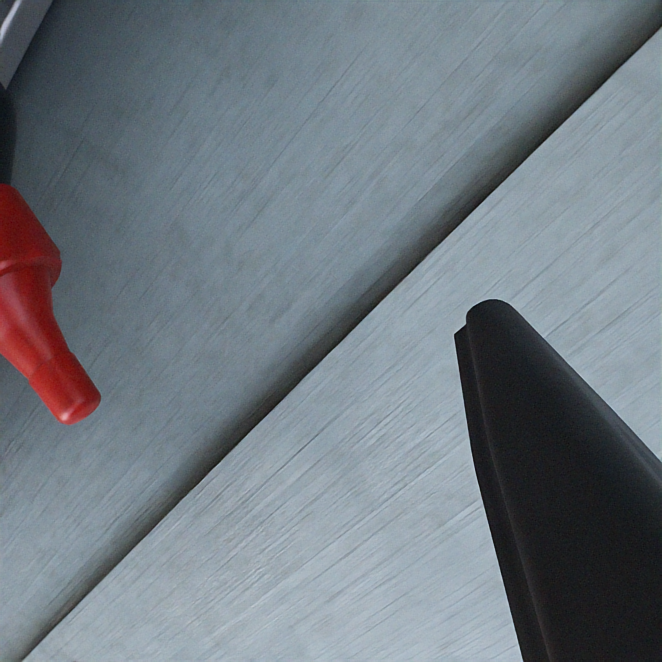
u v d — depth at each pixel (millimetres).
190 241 277
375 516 270
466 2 215
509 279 224
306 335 271
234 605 311
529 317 226
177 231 277
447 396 244
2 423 348
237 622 313
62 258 302
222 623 317
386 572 276
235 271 273
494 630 266
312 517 280
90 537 350
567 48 209
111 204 285
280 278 267
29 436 344
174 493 320
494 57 217
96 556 352
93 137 278
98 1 259
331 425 264
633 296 212
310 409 265
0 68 267
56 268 212
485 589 262
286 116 247
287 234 261
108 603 341
